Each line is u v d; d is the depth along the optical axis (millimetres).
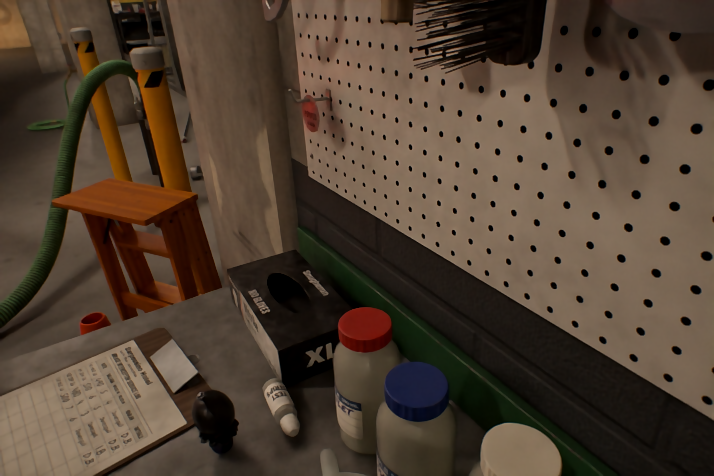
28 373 722
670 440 401
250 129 966
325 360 683
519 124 414
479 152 462
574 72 359
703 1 237
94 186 1851
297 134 855
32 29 9496
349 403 533
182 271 1758
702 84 294
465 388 598
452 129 485
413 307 684
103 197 1748
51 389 685
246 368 705
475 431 589
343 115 660
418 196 565
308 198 893
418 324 654
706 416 370
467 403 603
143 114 3624
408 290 683
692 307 335
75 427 623
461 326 600
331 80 662
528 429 392
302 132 835
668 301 348
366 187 662
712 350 332
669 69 306
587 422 471
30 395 677
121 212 1622
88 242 3120
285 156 904
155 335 779
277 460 568
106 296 2556
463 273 567
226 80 1007
